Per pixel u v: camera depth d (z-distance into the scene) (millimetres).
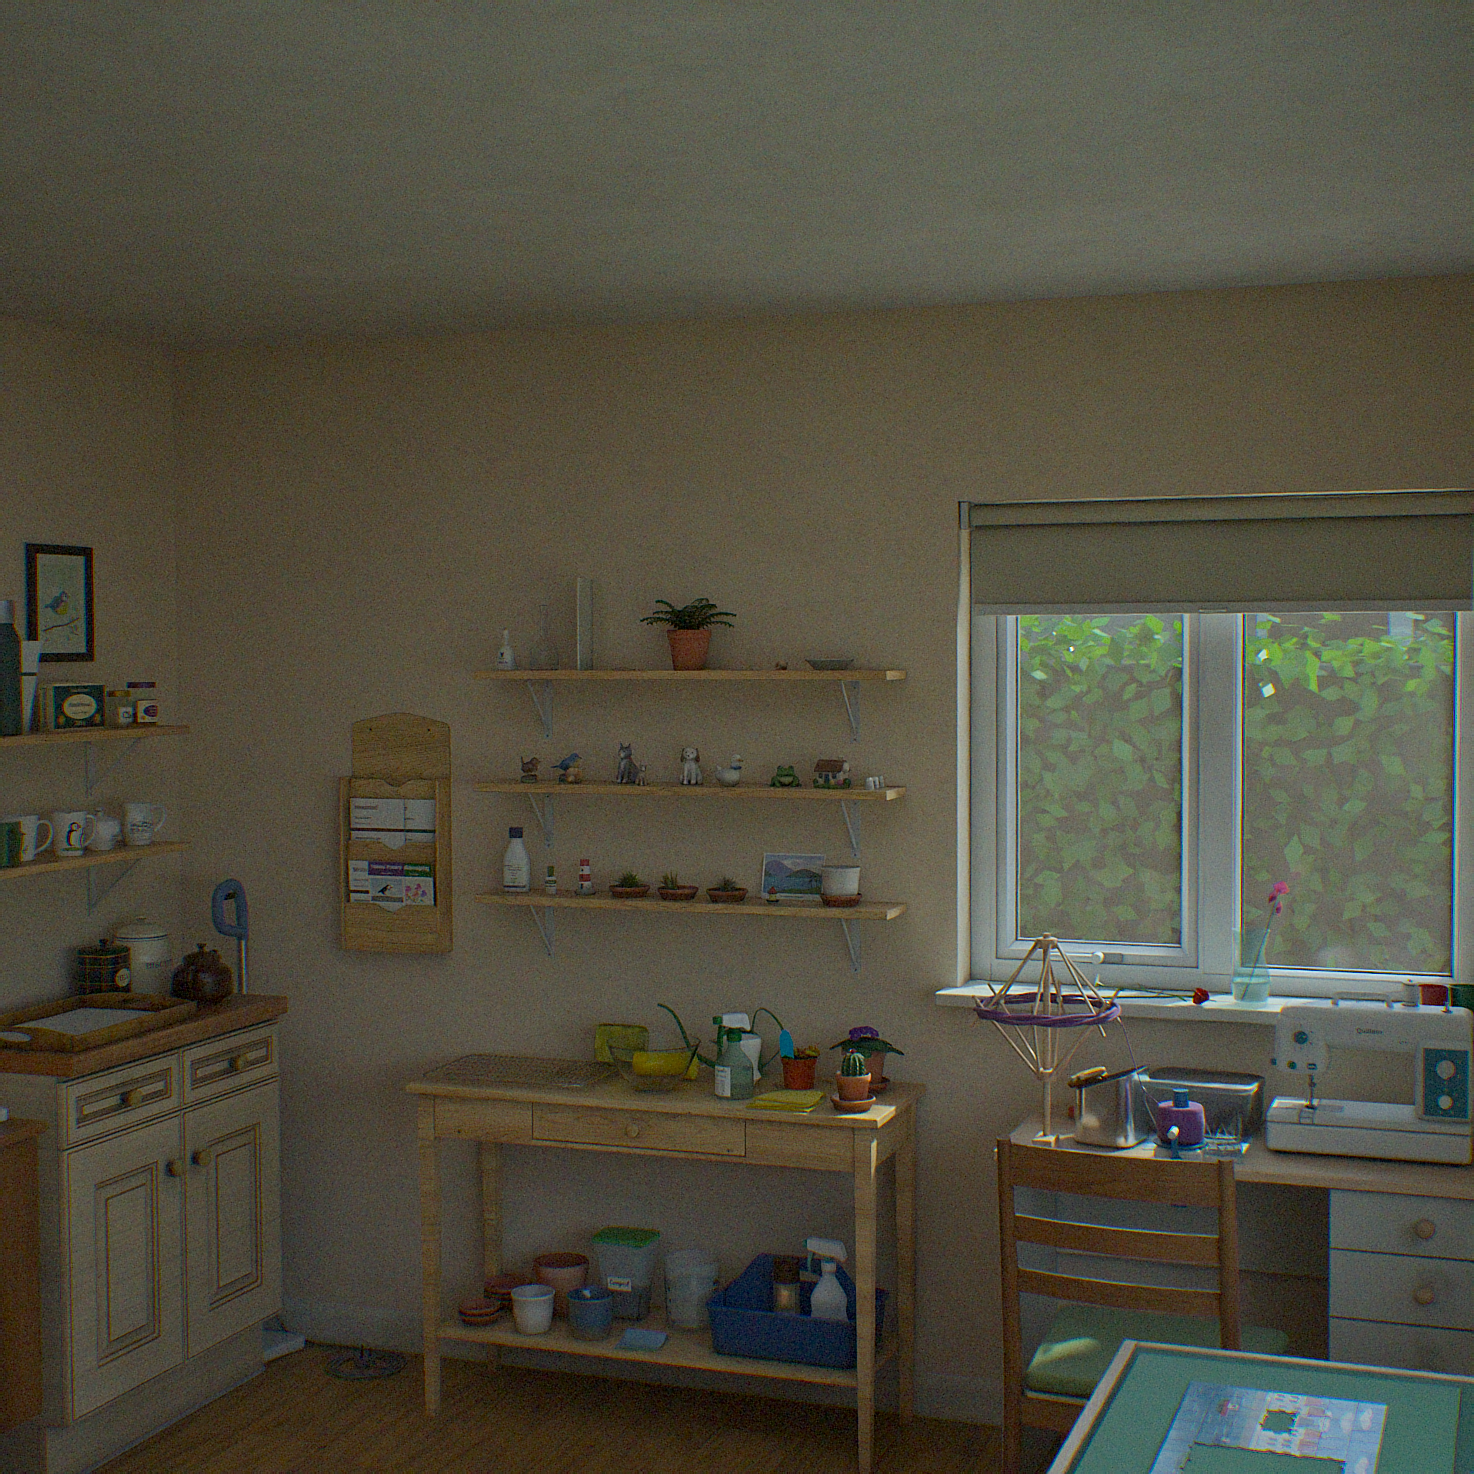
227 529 5360
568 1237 5118
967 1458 4578
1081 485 4613
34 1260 4252
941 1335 4806
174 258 4093
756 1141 4537
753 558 4880
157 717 5104
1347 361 4411
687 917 4975
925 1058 4790
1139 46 2664
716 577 4913
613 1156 5067
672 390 4930
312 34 2594
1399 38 2634
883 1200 4839
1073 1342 3900
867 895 4821
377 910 5189
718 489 4902
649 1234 4905
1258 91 2885
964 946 4812
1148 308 4547
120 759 5068
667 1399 4944
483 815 5147
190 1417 4844
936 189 3501
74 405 5037
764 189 3495
